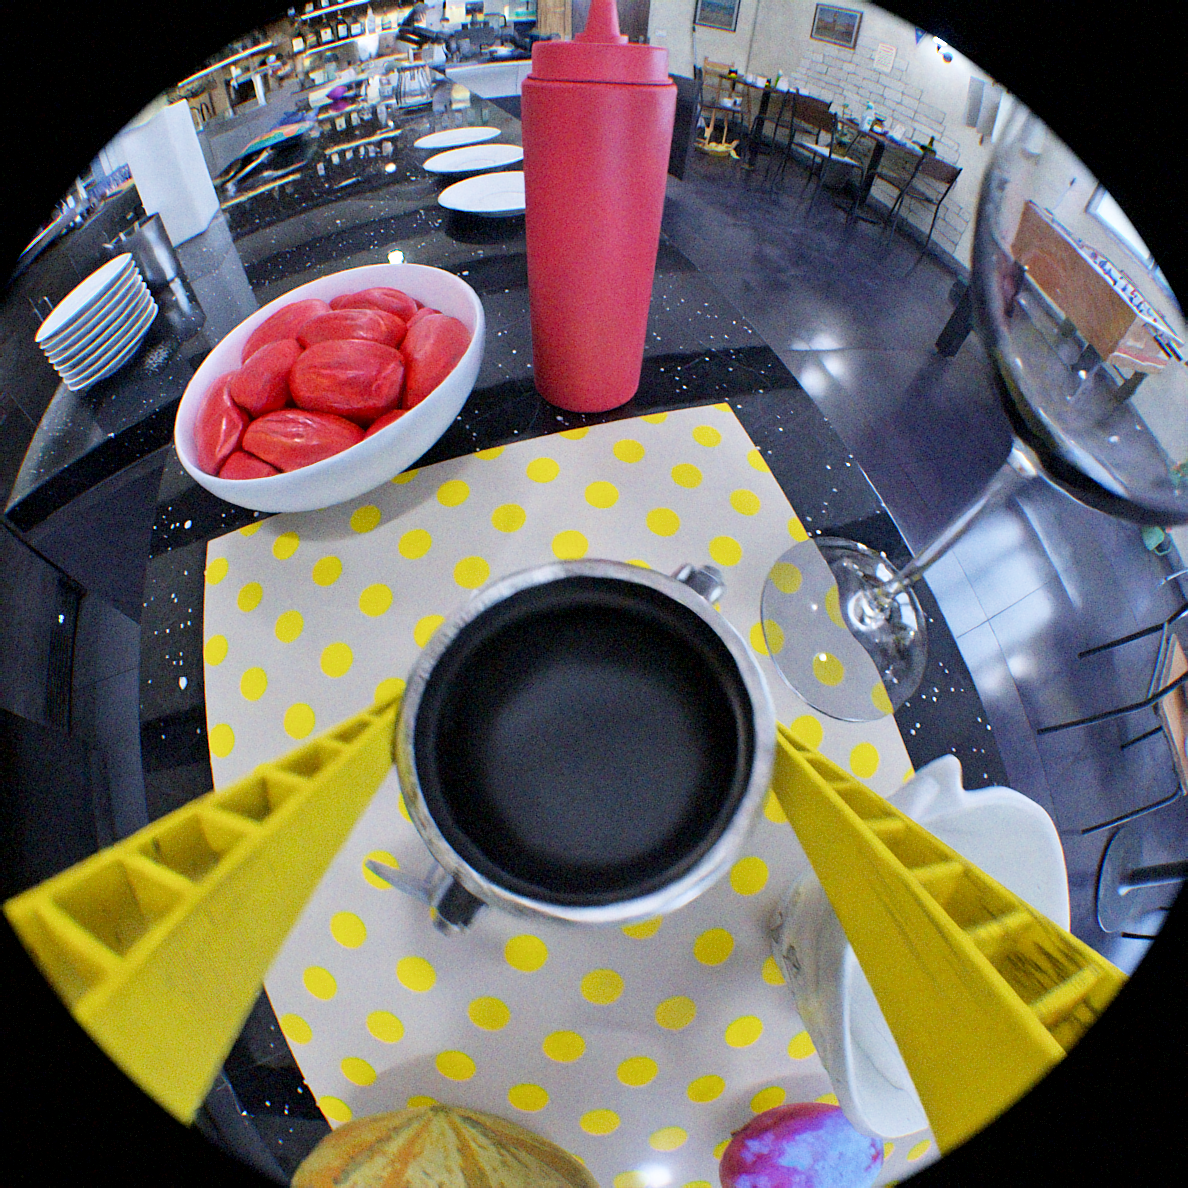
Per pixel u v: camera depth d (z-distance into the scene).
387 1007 0.124
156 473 0.268
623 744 0.116
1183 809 0.886
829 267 2.076
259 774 0.052
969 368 1.822
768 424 0.238
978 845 0.095
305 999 0.121
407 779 0.077
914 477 1.453
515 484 0.212
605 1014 0.129
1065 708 1.118
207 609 0.182
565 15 1.936
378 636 0.181
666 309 0.277
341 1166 0.053
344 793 0.061
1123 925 0.739
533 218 0.148
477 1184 0.055
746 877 0.150
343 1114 0.098
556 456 0.219
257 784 0.051
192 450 0.163
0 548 0.696
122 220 1.100
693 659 0.108
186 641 0.178
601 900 0.071
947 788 0.083
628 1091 0.114
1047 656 1.196
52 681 0.912
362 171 0.431
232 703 0.166
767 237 2.163
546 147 0.117
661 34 2.542
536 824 0.108
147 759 0.154
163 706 0.165
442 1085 0.111
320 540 0.198
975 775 0.166
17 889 0.386
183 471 0.218
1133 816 0.721
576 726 0.118
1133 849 0.848
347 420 0.170
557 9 1.869
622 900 0.069
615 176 0.124
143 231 0.261
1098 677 1.165
